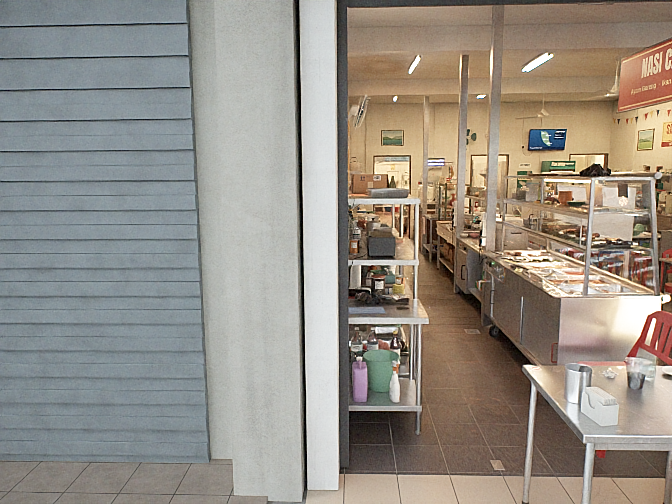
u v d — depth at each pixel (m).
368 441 3.406
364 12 5.658
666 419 2.063
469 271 6.823
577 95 12.053
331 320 2.731
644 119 11.613
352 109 6.250
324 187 2.626
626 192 3.915
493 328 5.490
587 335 3.715
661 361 4.784
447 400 4.006
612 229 6.181
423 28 6.206
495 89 5.524
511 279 4.841
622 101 6.410
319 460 2.855
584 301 3.678
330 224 2.653
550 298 3.885
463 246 7.081
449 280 8.417
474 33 6.193
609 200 6.130
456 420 3.683
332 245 2.670
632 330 3.697
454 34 6.204
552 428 3.557
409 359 3.877
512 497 2.809
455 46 6.224
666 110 10.798
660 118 11.009
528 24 6.156
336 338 2.746
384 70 8.898
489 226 5.748
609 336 3.710
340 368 3.013
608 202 6.133
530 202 4.783
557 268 4.706
